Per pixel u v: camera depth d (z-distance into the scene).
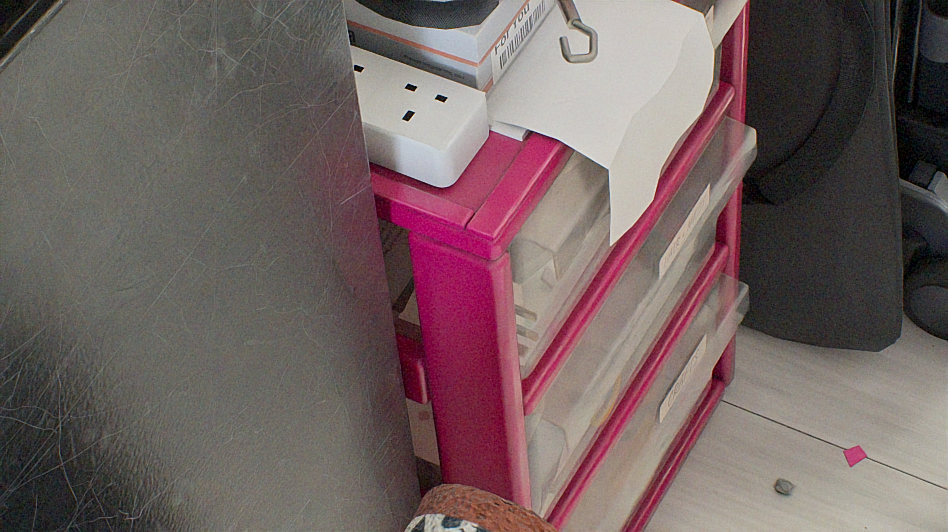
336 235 1.286
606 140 1.375
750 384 1.991
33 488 1.073
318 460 1.378
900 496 1.902
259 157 1.165
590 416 1.678
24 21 0.943
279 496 1.343
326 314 1.312
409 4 1.333
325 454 1.384
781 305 1.974
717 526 1.894
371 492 1.478
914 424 1.950
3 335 1.001
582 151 1.366
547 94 1.394
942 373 1.984
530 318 1.487
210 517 1.265
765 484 1.919
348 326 1.347
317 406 1.347
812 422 1.959
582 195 1.522
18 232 0.983
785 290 1.963
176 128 1.076
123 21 1.000
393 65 1.379
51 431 1.070
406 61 1.398
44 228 1.001
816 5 1.788
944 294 1.954
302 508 1.381
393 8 1.343
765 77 1.855
